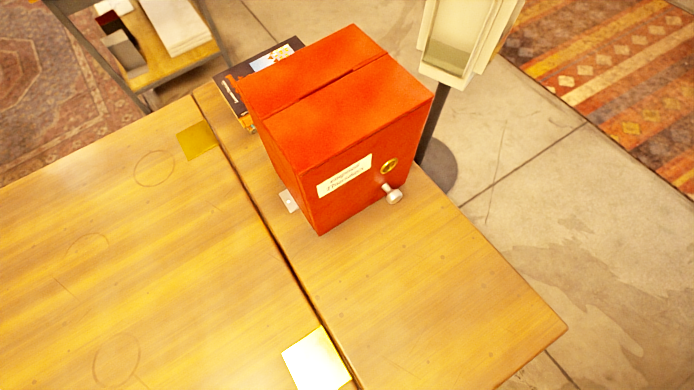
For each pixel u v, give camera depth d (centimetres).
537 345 36.6
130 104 191.4
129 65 173.8
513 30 187.5
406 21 201.3
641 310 115.5
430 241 43.4
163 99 191.0
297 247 45.0
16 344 42.8
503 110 162.3
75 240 49.2
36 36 234.6
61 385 39.9
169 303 43.2
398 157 38.0
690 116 149.5
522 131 155.4
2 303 45.7
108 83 202.3
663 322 113.1
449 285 40.6
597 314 116.3
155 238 48.0
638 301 116.9
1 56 227.5
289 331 40.1
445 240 43.3
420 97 30.4
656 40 173.0
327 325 40.0
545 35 183.0
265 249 45.4
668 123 149.0
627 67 166.5
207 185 51.4
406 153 38.4
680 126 147.7
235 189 50.5
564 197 137.9
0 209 53.4
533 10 193.7
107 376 39.8
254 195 49.6
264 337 40.0
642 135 147.5
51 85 207.0
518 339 37.1
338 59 34.0
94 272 46.4
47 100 200.7
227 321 41.4
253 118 37.0
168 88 195.0
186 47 177.6
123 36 170.1
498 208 138.7
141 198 51.6
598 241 128.1
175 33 178.7
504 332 37.5
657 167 139.6
